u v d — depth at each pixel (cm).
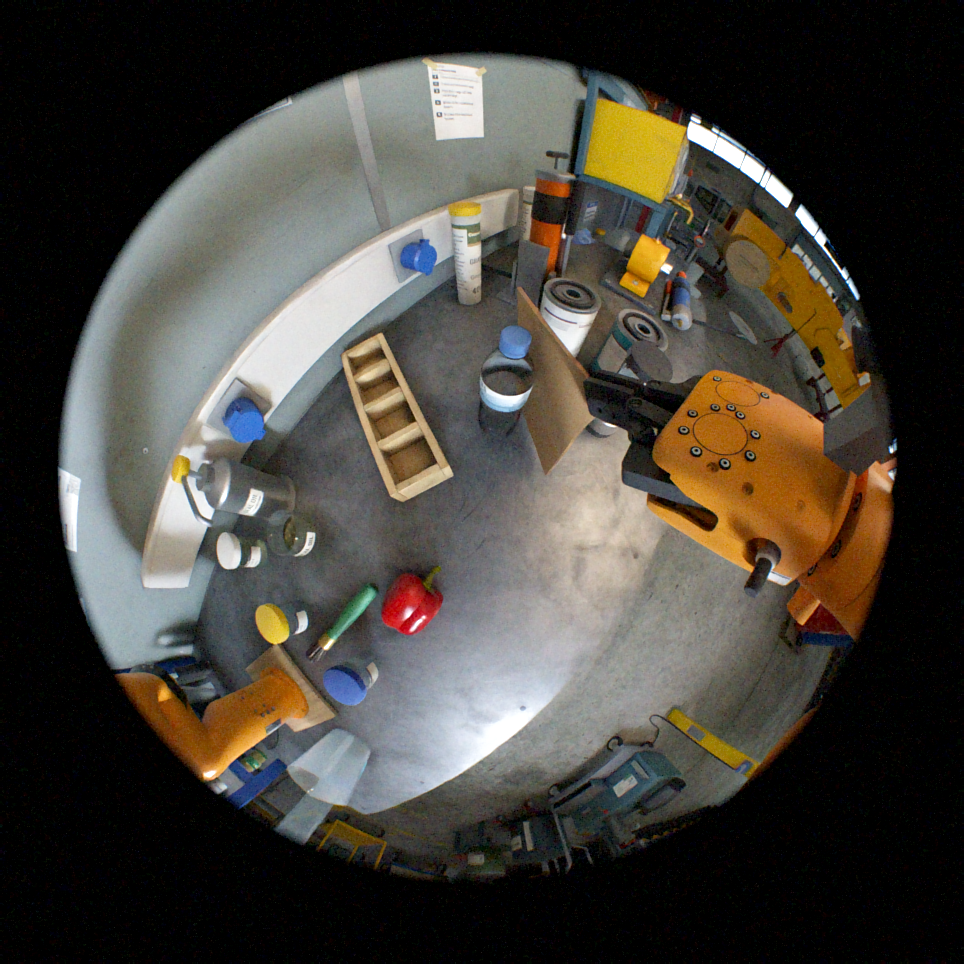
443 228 34.4
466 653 30.8
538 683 28.9
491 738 25.6
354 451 39.7
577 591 33.0
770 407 6.3
